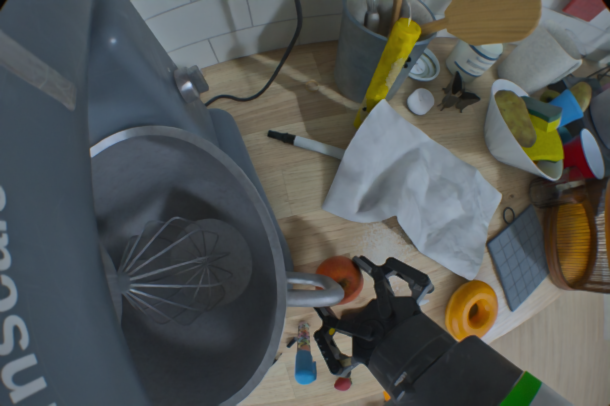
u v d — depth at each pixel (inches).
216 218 11.48
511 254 12.93
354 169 12.61
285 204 13.51
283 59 11.48
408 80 14.80
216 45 13.02
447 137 14.27
